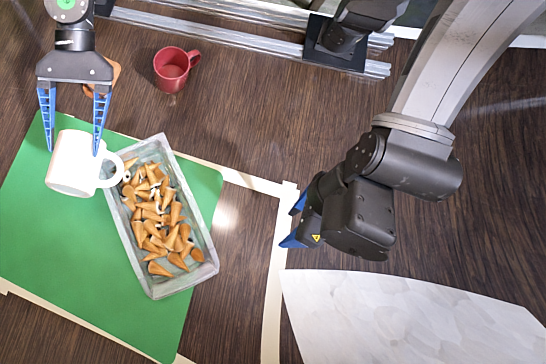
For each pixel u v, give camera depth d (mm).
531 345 656
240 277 706
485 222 703
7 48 982
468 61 395
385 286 677
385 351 652
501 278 679
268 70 853
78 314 719
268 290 692
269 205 746
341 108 797
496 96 773
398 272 683
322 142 776
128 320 703
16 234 793
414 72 406
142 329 694
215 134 815
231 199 761
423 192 388
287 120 804
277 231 726
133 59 915
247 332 674
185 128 830
